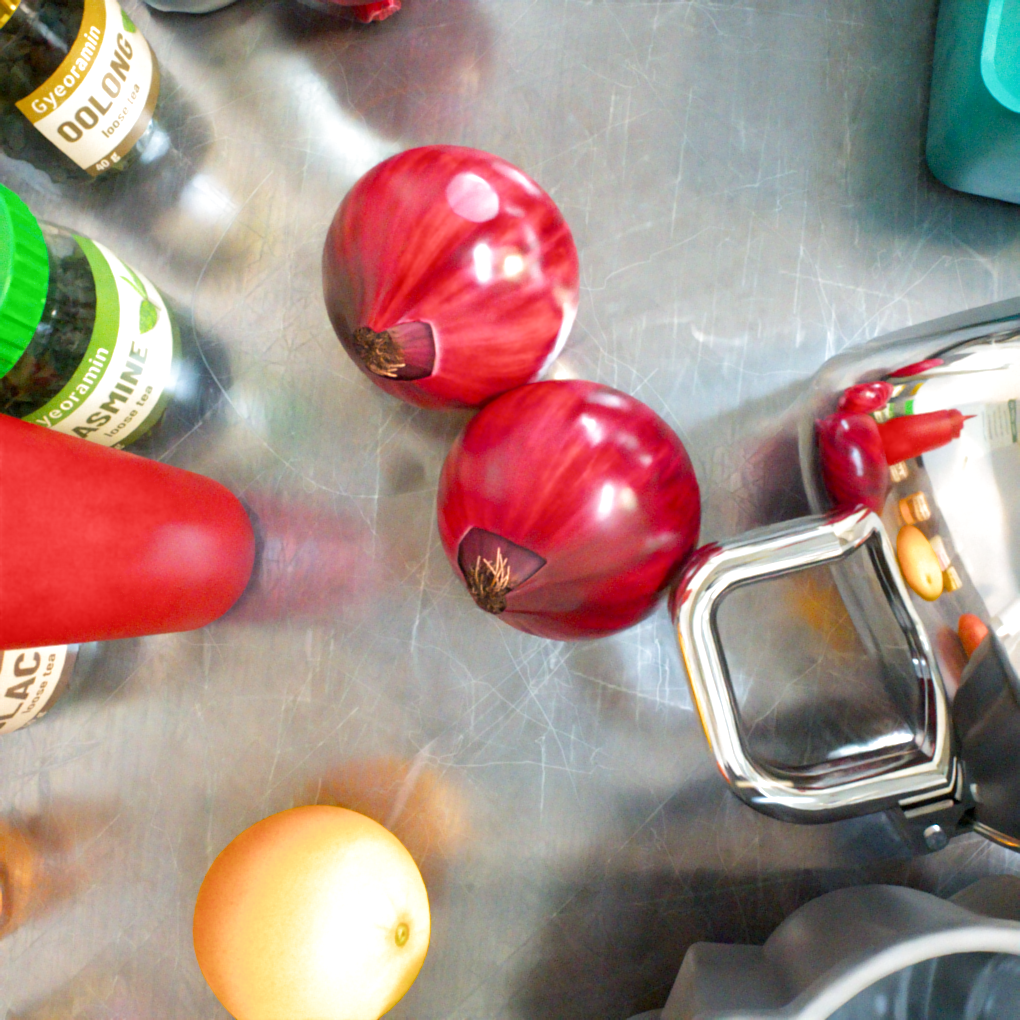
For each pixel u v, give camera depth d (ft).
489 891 0.847
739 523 0.857
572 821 0.845
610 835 0.841
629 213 0.899
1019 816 0.570
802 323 0.870
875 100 0.885
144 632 0.763
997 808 0.586
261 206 0.941
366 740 0.873
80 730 0.904
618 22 0.922
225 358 0.928
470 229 0.659
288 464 0.910
